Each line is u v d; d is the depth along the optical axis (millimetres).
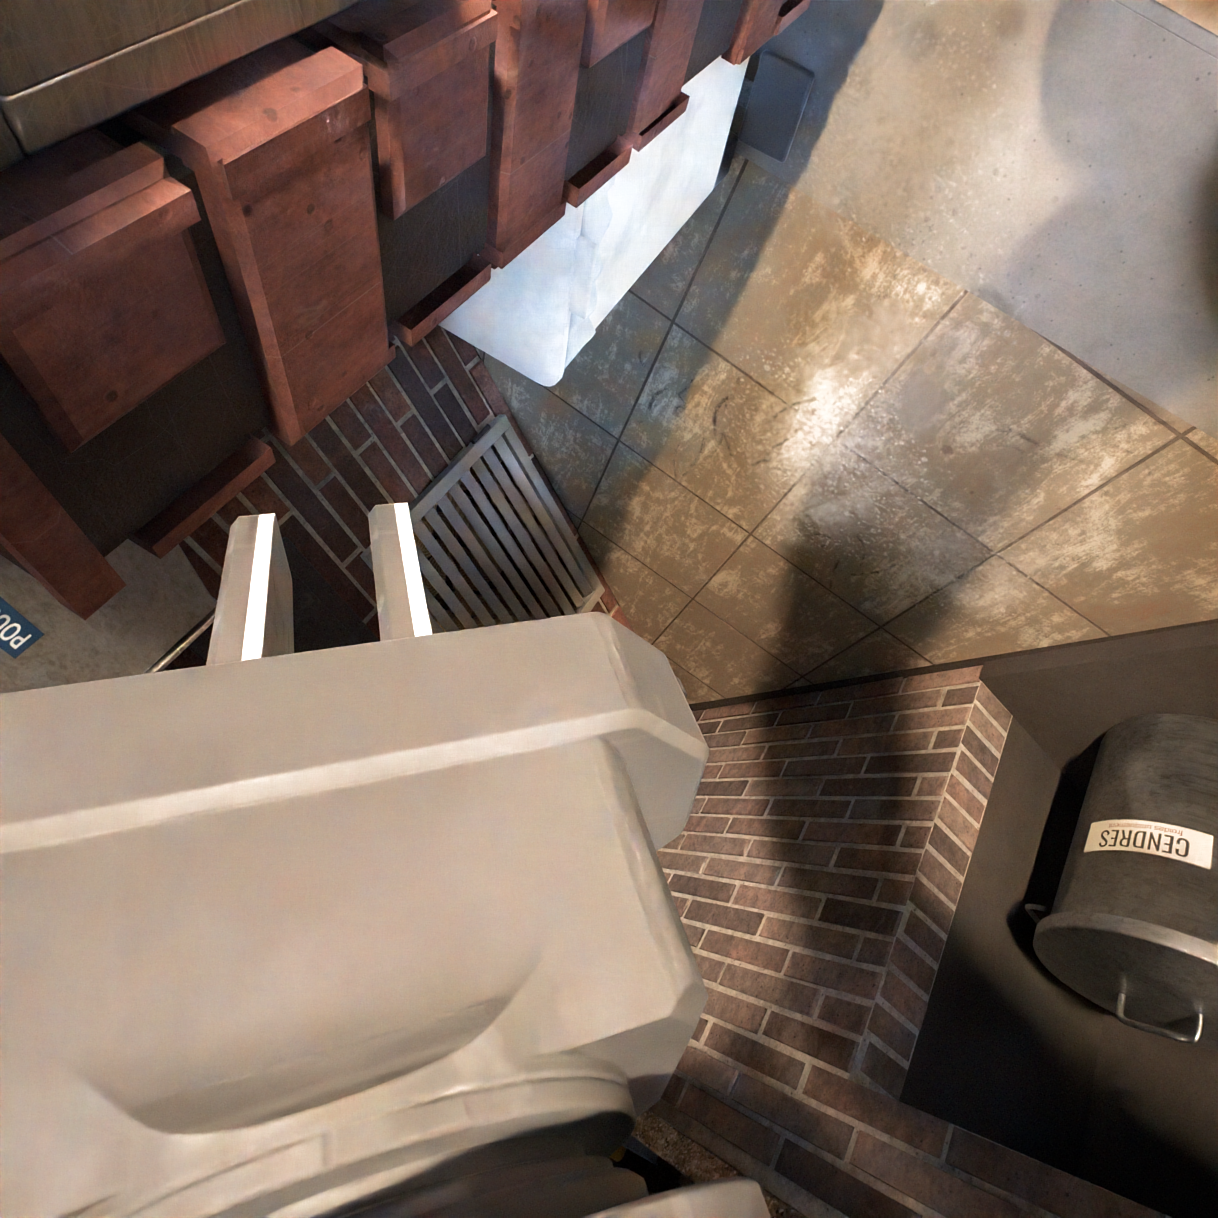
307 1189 66
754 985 1177
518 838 97
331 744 101
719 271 998
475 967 84
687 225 972
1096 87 667
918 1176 809
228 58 168
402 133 215
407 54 200
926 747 1269
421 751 102
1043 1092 1142
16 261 141
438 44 207
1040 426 927
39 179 151
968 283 846
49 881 85
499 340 668
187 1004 78
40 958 79
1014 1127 1092
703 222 958
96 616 438
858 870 1191
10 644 391
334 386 250
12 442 168
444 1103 70
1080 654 1153
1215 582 962
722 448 1239
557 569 1604
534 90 261
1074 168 718
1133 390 840
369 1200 68
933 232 825
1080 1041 1216
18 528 172
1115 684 1136
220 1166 64
